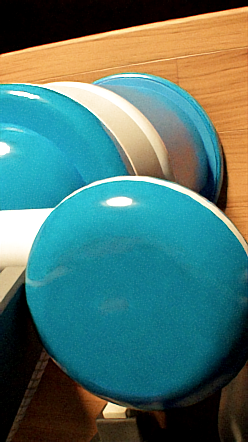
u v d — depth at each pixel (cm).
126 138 17.3
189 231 7.5
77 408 39.8
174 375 8.0
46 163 15.3
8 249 12.6
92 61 31.3
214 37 28.3
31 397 38.6
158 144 20.0
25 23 126.6
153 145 19.7
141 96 24.2
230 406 18.5
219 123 29.5
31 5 124.7
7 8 127.2
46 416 41.3
